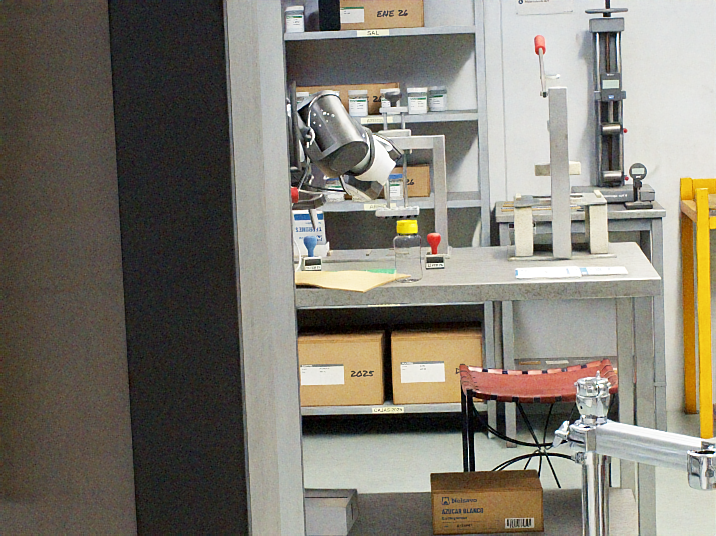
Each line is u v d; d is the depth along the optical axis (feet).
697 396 22.402
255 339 2.805
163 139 2.608
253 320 2.789
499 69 22.120
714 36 21.885
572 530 14.299
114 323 2.684
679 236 22.192
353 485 19.217
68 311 2.687
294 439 3.267
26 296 2.689
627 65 22.001
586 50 22.017
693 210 20.553
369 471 19.832
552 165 14.296
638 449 8.172
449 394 21.389
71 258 2.678
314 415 22.783
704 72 21.943
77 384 2.699
